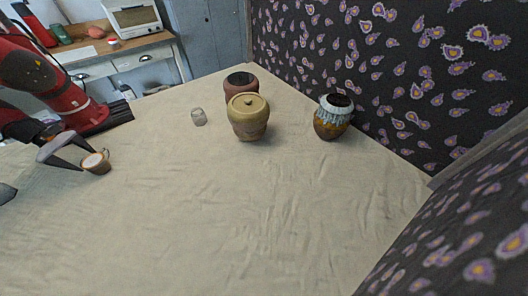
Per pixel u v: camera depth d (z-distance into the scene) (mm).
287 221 625
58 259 558
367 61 724
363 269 535
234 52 1943
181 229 611
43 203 673
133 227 616
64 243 586
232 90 845
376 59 695
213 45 1759
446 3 495
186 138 876
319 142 853
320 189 700
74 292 506
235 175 743
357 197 678
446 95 581
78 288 512
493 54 471
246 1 1087
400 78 660
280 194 688
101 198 683
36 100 1568
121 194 693
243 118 713
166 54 1533
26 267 545
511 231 227
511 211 257
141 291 507
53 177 743
